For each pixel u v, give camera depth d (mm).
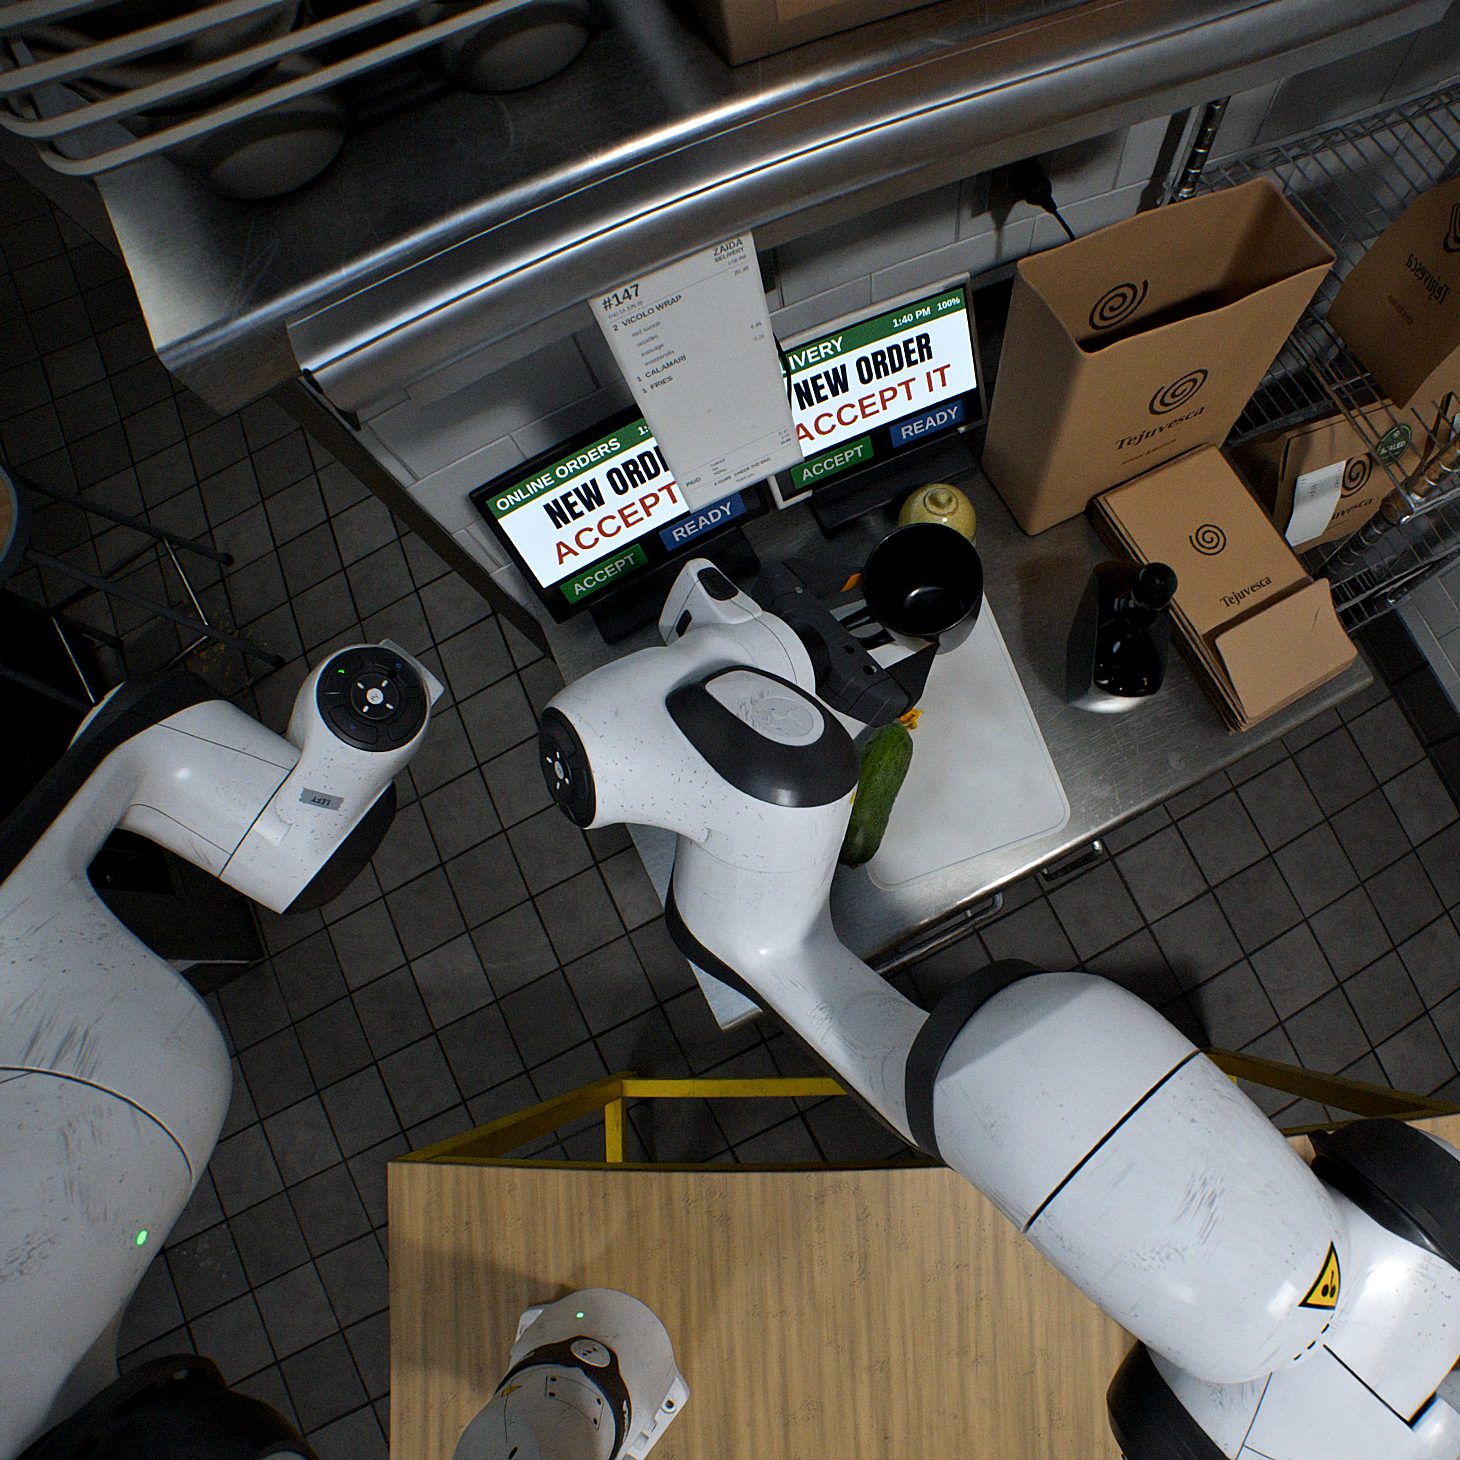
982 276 896
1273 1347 275
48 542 1881
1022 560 890
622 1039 1670
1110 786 844
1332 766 1795
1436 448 1048
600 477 755
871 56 307
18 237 2067
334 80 247
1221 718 858
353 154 294
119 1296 259
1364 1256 319
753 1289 791
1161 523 848
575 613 848
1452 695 1664
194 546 1748
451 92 301
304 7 262
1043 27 314
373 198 290
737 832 443
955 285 761
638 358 394
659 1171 814
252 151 266
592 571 821
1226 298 776
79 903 324
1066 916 1729
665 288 361
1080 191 840
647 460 765
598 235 293
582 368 761
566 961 1698
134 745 409
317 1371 1521
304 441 1938
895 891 822
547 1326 727
